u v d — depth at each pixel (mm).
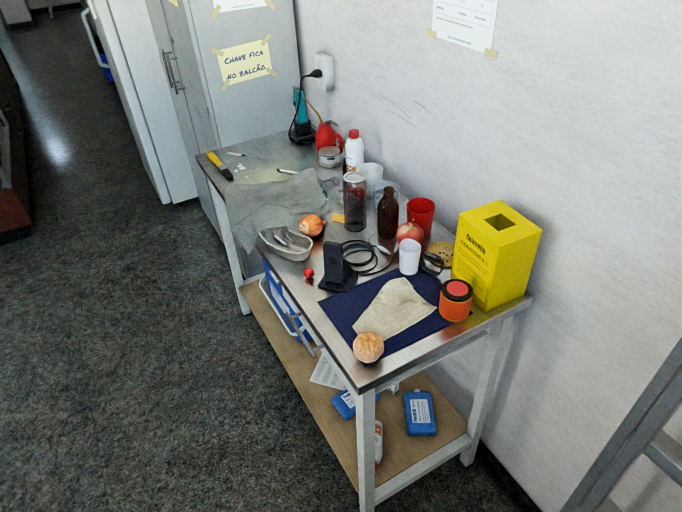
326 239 1371
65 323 2336
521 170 1094
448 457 1554
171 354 2162
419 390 1706
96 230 2927
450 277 1224
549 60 931
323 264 1287
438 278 1227
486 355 1329
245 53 1786
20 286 2559
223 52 1744
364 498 1391
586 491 924
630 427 803
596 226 968
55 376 2094
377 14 1371
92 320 2345
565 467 1335
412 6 1227
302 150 1794
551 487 1428
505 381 1447
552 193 1038
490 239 1024
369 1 1383
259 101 1919
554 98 950
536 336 1249
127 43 2428
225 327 2274
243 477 1717
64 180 3415
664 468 738
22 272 2648
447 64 1187
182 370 2091
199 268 2613
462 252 1136
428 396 1675
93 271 2630
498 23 1007
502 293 1115
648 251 887
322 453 1774
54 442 1852
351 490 1666
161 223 2956
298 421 1879
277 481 1701
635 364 1002
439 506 1614
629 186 875
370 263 1283
